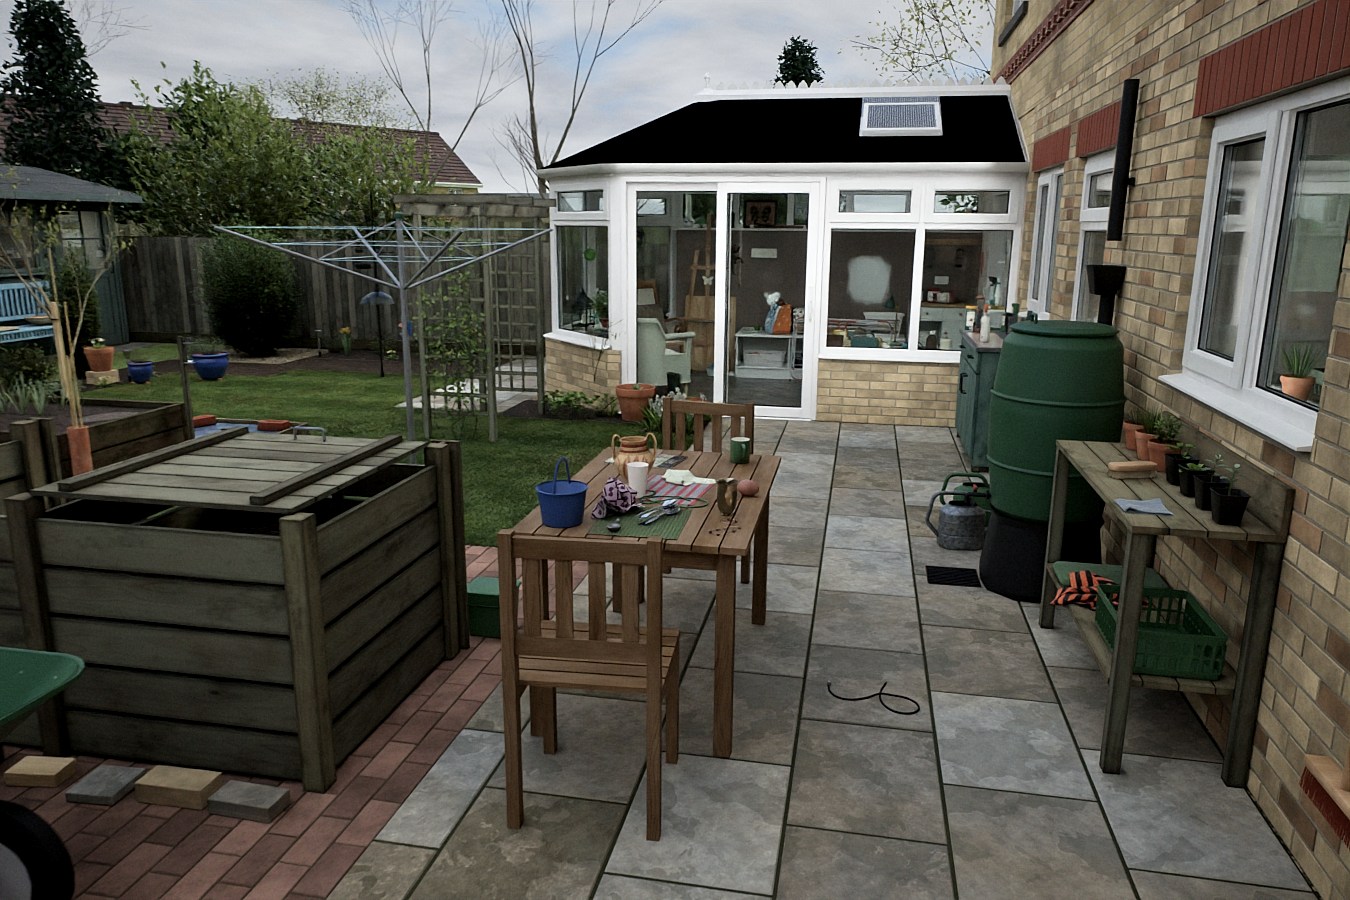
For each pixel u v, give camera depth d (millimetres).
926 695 3461
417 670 3461
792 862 2548
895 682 3557
